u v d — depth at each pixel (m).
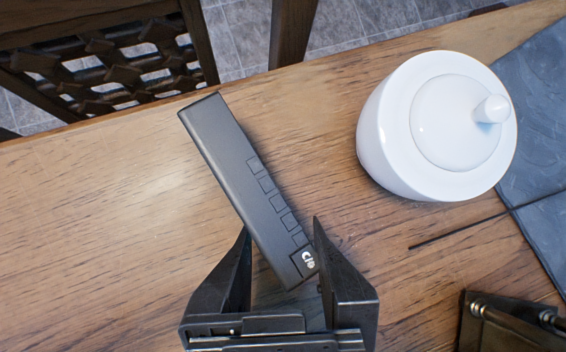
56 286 0.224
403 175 0.179
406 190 0.189
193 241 0.241
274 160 0.255
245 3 1.032
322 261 0.165
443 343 0.267
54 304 0.223
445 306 0.270
